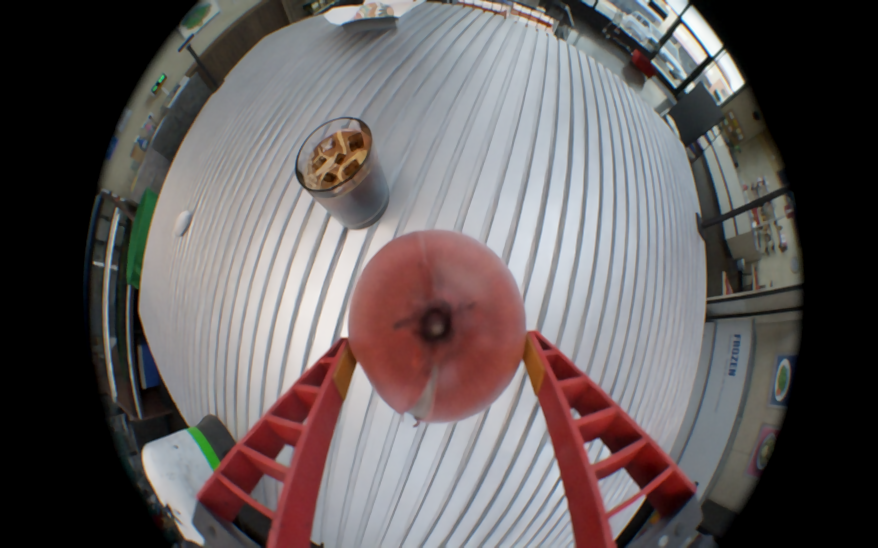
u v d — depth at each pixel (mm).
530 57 342
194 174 268
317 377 79
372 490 255
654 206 308
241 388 244
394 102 295
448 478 252
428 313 52
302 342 259
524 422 263
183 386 224
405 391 70
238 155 278
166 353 223
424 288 60
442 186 297
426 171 298
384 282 72
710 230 1314
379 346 70
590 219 293
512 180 290
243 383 245
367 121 290
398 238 87
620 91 345
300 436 51
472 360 66
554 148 302
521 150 296
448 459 254
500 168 293
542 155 298
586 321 279
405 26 325
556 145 302
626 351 278
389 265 75
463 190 285
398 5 310
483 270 76
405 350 67
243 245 264
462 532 241
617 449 50
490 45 325
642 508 799
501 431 272
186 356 234
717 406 539
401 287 68
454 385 67
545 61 344
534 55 330
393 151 286
